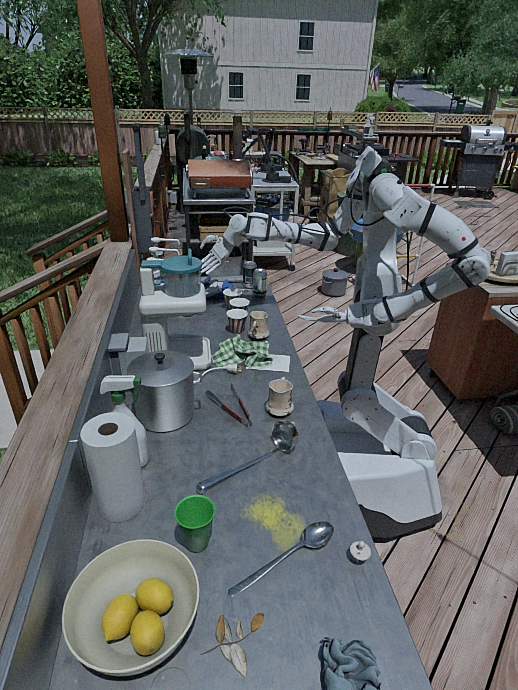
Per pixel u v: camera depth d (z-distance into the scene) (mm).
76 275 2841
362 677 751
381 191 1332
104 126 2132
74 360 1402
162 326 1487
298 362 1626
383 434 1922
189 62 6938
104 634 782
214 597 882
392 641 821
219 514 1051
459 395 2821
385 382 3101
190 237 4131
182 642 811
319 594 893
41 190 10596
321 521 1041
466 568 1921
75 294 2908
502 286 2551
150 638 762
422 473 1915
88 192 10557
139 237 2414
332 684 716
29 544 850
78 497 970
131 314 1879
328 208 5563
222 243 1851
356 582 916
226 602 875
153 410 1240
